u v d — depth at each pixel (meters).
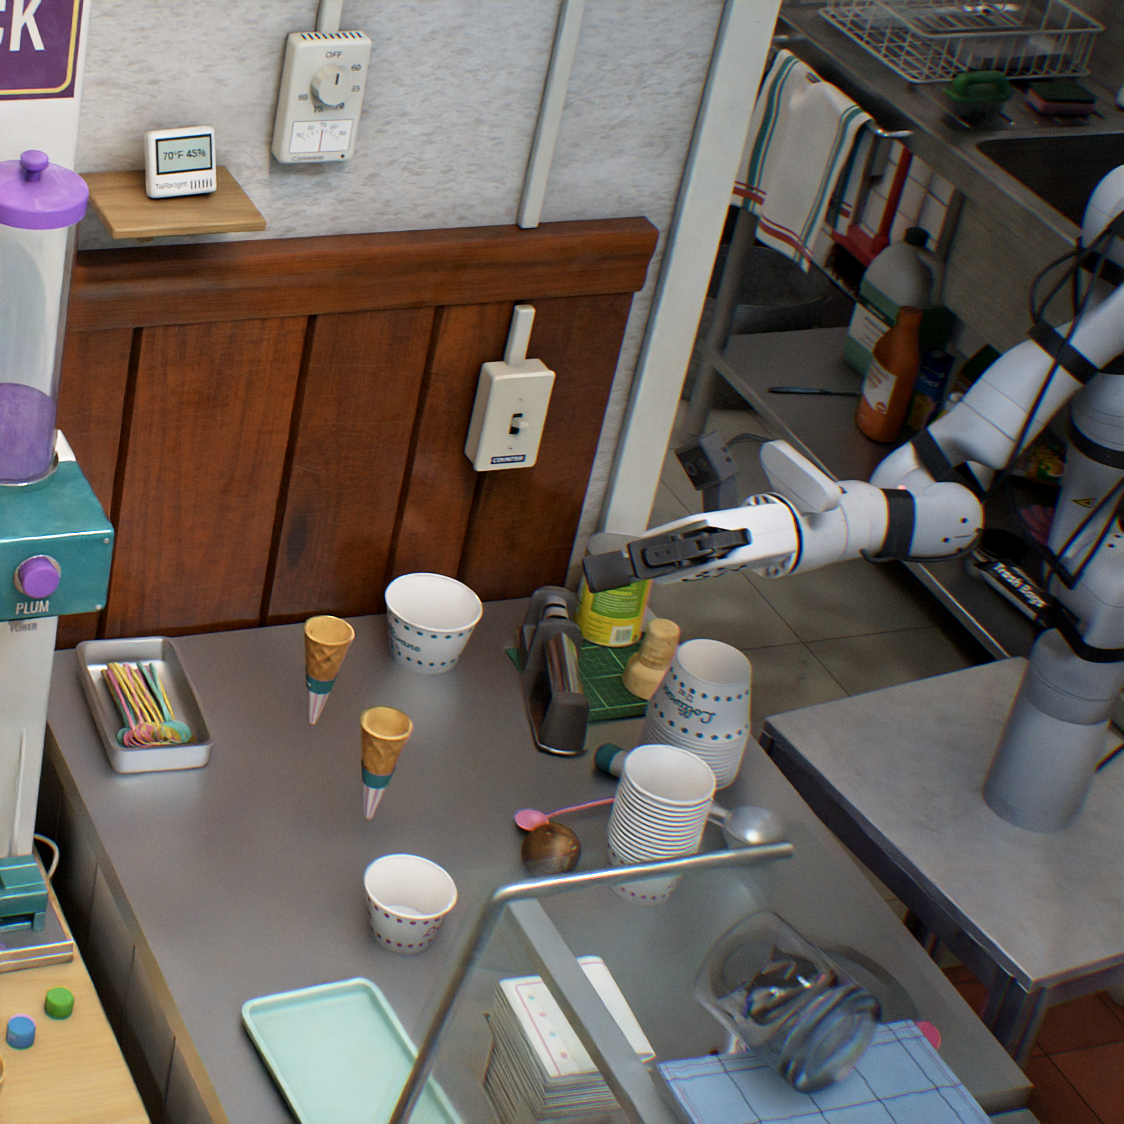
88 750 2.494
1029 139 4.066
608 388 2.688
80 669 2.577
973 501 2.246
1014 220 3.855
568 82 2.489
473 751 2.557
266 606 2.704
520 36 2.443
